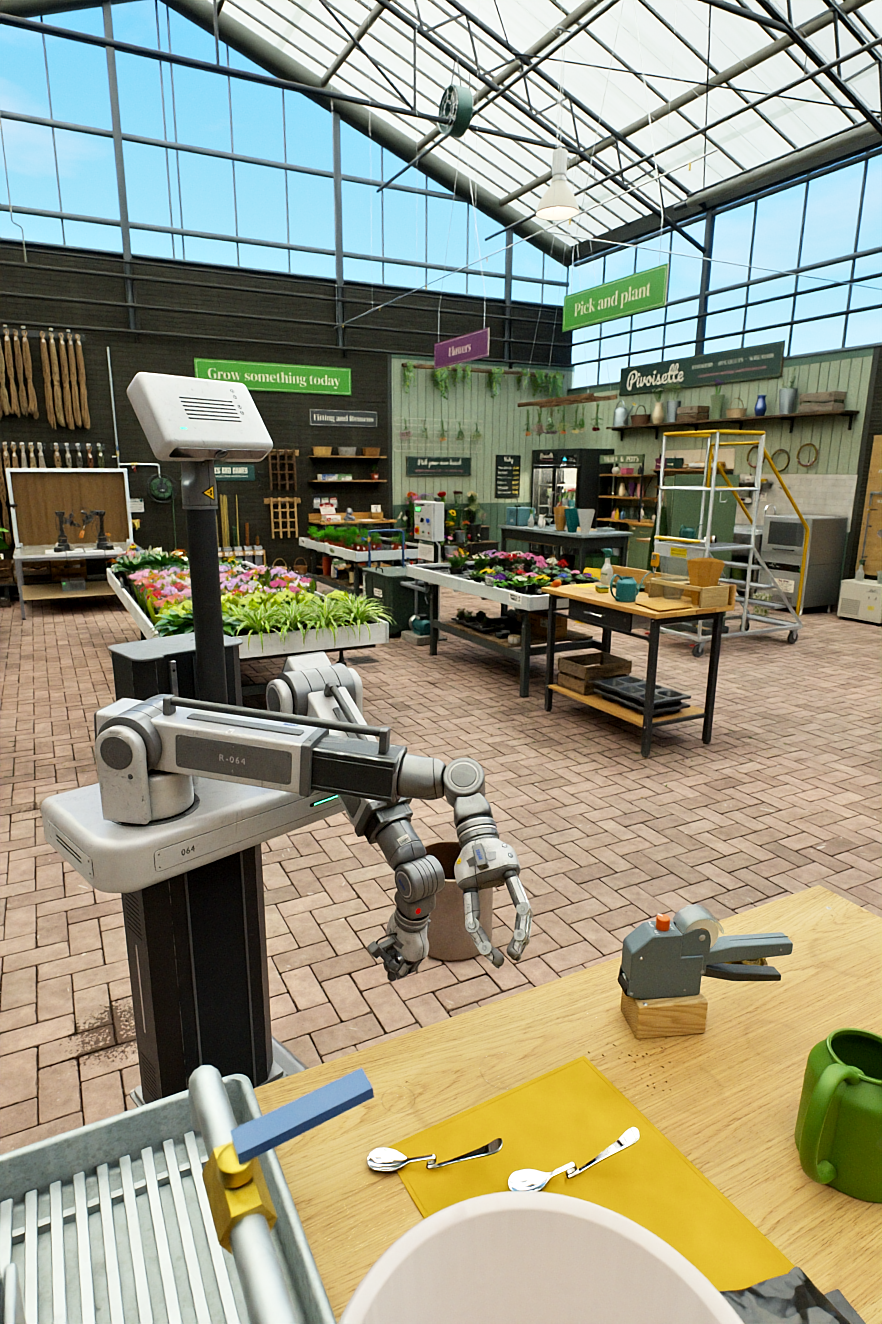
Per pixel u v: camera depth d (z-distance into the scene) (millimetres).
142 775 1173
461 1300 568
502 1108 969
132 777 1174
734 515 7990
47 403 9624
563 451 12352
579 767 4339
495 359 12325
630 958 1075
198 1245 790
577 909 2936
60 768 4301
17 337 9309
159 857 1193
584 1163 892
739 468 10171
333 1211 836
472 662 6701
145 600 5402
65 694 5717
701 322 10481
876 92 7689
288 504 11340
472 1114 960
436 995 2455
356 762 1145
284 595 5140
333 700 1427
